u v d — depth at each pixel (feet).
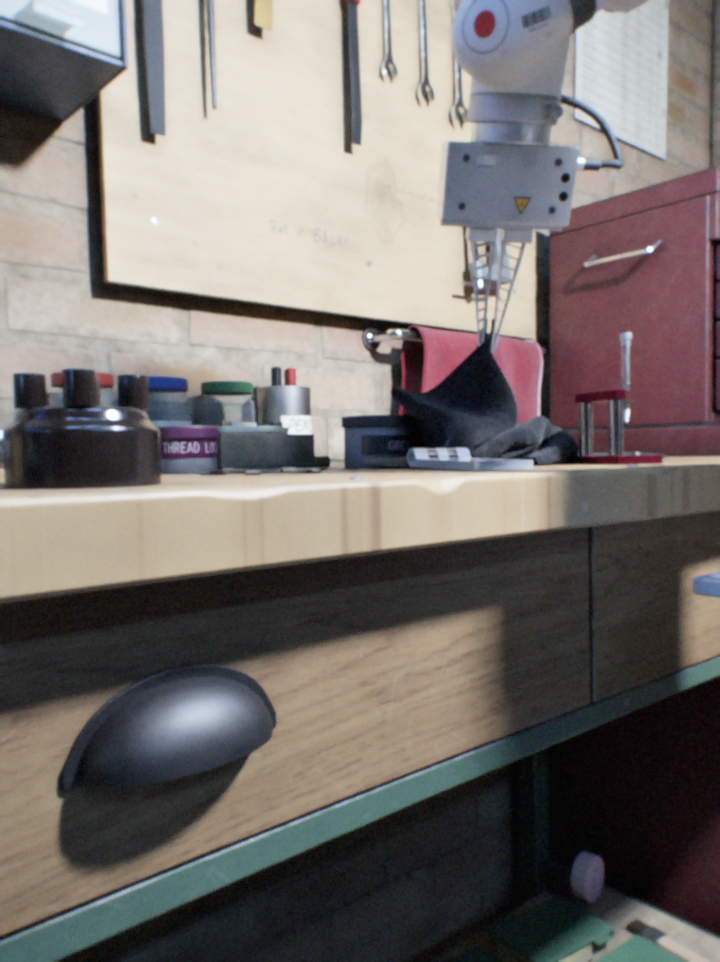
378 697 1.434
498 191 2.288
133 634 1.122
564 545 1.806
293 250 3.631
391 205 4.029
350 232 3.854
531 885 4.769
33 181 2.981
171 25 3.222
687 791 4.273
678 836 4.323
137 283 3.137
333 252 3.786
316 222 3.716
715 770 4.154
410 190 4.116
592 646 1.893
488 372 2.455
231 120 3.409
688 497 1.926
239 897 3.631
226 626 1.222
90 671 1.083
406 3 4.075
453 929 4.588
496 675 1.653
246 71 3.455
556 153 2.256
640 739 4.464
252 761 1.258
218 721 1.126
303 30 3.652
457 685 1.574
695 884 4.265
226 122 3.393
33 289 2.985
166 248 3.217
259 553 1.111
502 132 2.197
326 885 3.961
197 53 3.300
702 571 2.243
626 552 1.980
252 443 2.414
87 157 3.114
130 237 3.116
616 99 5.520
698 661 2.233
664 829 4.381
